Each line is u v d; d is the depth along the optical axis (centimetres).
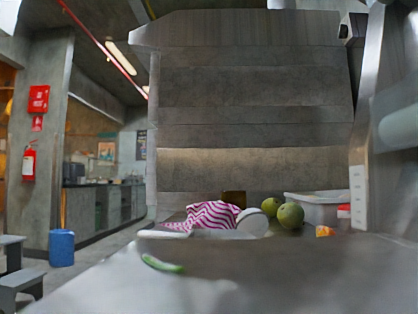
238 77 118.5
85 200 388.7
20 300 190.8
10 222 315.0
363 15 101.0
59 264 285.1
